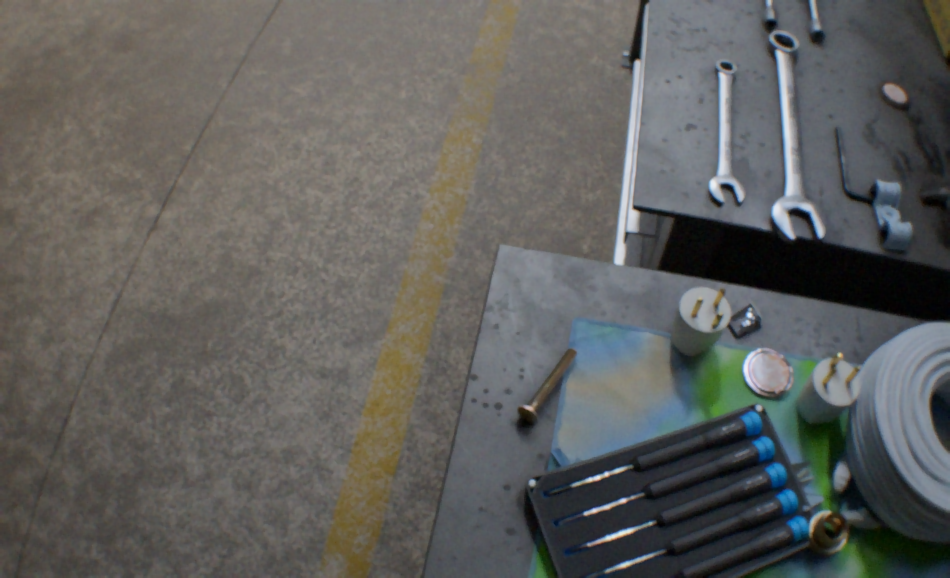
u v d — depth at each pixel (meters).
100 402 1.512
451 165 1.863
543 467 0.525
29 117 1.972
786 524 0.484
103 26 2.185
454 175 1.846
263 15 2.181
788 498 0.491
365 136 1.912
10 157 1.888
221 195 1.808
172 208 1.786
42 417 1.485
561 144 1.907
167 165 1.860
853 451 0.505
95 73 2.061
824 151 0.690
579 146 1.904
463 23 2.156
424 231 1.757
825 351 0.575
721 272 0.848
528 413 0.531
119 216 1.773
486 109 1.967
